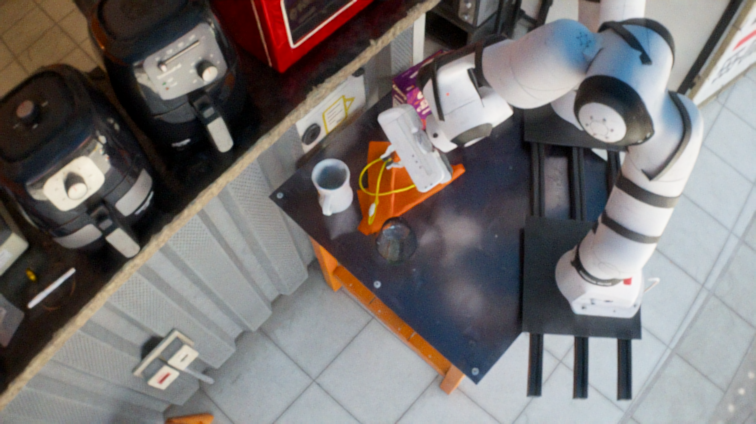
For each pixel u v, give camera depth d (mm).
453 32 2534
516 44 808
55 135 860
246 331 2017
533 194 1362
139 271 1209
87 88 917
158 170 1187
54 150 849
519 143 1463
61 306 1049
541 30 756
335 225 1373
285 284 1952
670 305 1997
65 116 872
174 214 1137
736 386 1832
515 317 1255
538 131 1436
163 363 1481
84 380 1328
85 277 1078
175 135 1118
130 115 1067
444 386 1816
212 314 1718
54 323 1033
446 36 2523
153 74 961
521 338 1973
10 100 896
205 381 1869
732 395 1818
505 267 1310
